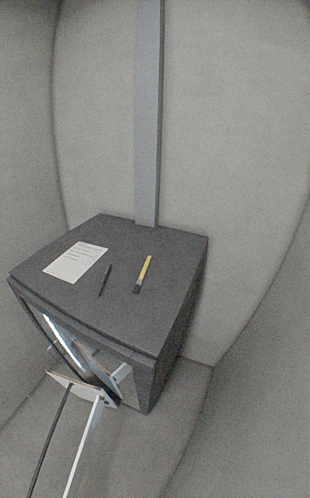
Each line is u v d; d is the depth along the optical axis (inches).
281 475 4.34
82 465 19.83
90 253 25.94
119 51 18.35
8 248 31.63
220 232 29.98
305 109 13.82
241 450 12.13
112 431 36.28
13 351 35.78
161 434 36.10
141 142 25.41
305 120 14.75
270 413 12.41
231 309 37.66
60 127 31.22
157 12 10.84
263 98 15.99
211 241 31.62
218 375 43.46
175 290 20.32
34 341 42.77
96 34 16.54
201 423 33.96
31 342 41.71
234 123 19.95
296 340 15.02
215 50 14.14
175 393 47.04
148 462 28.68
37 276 21.38
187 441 33.86
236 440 14.84
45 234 40.36
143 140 25.11
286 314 19.93
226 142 21.99
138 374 16.31
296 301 18.26
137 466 27.50
